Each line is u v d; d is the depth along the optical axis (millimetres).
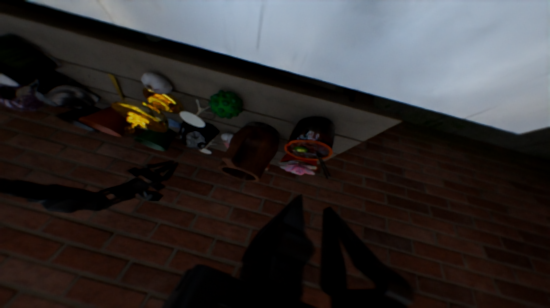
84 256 440
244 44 162
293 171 431
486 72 130
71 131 632
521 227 681
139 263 450
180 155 642
